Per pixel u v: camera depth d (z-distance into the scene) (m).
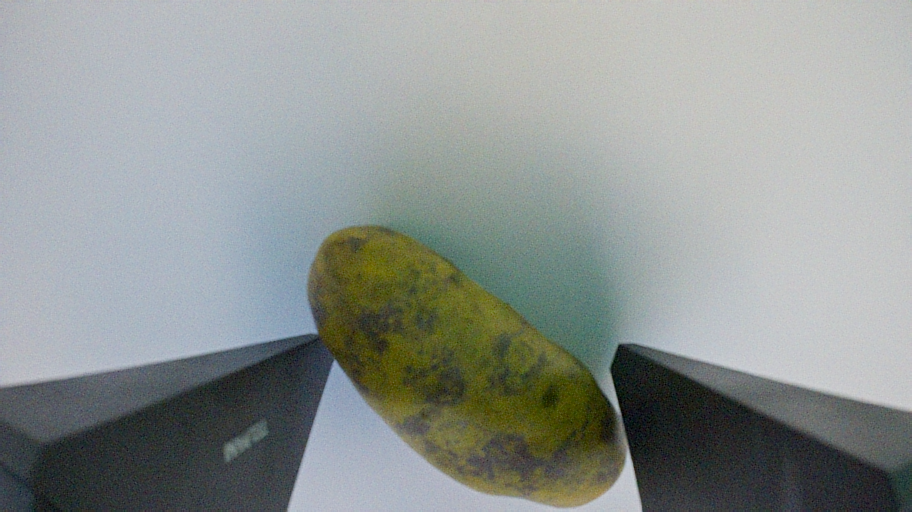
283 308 0.125
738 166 0.114
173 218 0.122
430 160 0.117
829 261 0.117
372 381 0.093
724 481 0.054
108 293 0.127
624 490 0.131
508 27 0.111
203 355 0.075
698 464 0.063
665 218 0.117
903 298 0.118
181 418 0.051
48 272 0.127
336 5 0.111
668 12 0.108
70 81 0.116
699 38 0.109
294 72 0.114
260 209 0.121
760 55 0.109
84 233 0.124
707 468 0.060
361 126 0.116
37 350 0.133
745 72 0.110
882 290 0.118
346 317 0.092
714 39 0.109
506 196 0.118
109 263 0.125
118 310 0.127
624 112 0.113
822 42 0.106
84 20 0.112
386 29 0.112
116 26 0.112
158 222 0.122
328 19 0.112
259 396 0.075
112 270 0.125
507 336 0.095
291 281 0.123
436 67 0.113
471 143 0.116
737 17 0.107
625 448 0.103
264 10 0.112
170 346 0.128
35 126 0.118
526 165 0.117
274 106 0.116
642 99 0.113
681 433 0.071
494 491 0.098
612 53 0.111
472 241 0.120
